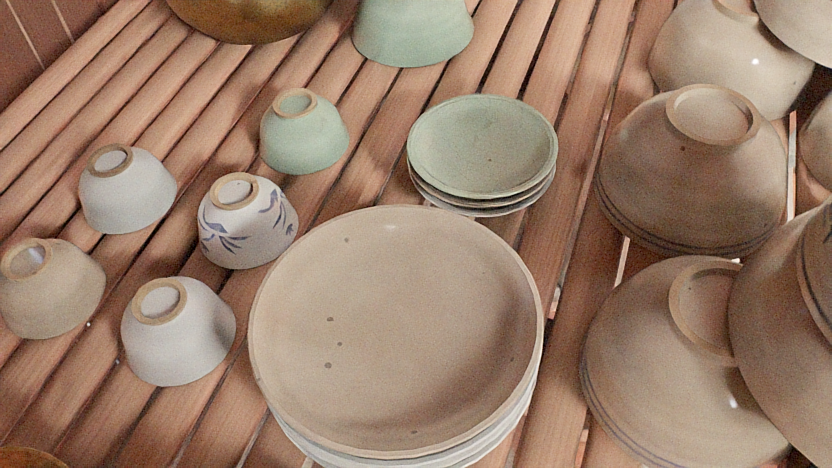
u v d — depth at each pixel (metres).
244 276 0.457
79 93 0.590
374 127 0.543
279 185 0.513
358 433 0.329
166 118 0.561
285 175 0.519
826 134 0.472
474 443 0.324
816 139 0.482
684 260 0.379
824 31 0.446
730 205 0.418
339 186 0.505
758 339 0.308
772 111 0.517
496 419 0.320
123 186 0.471
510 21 1.961
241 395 0.402
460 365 0.359
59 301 0.424
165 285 0.408
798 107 0.529
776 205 0.432
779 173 0.427
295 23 0.594
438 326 0.376
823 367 0.279
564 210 0.479
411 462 0.320
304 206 0.494
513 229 0.473
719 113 0.436
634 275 0.388
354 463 0.321
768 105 0.513
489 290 0.381
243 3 0.560
